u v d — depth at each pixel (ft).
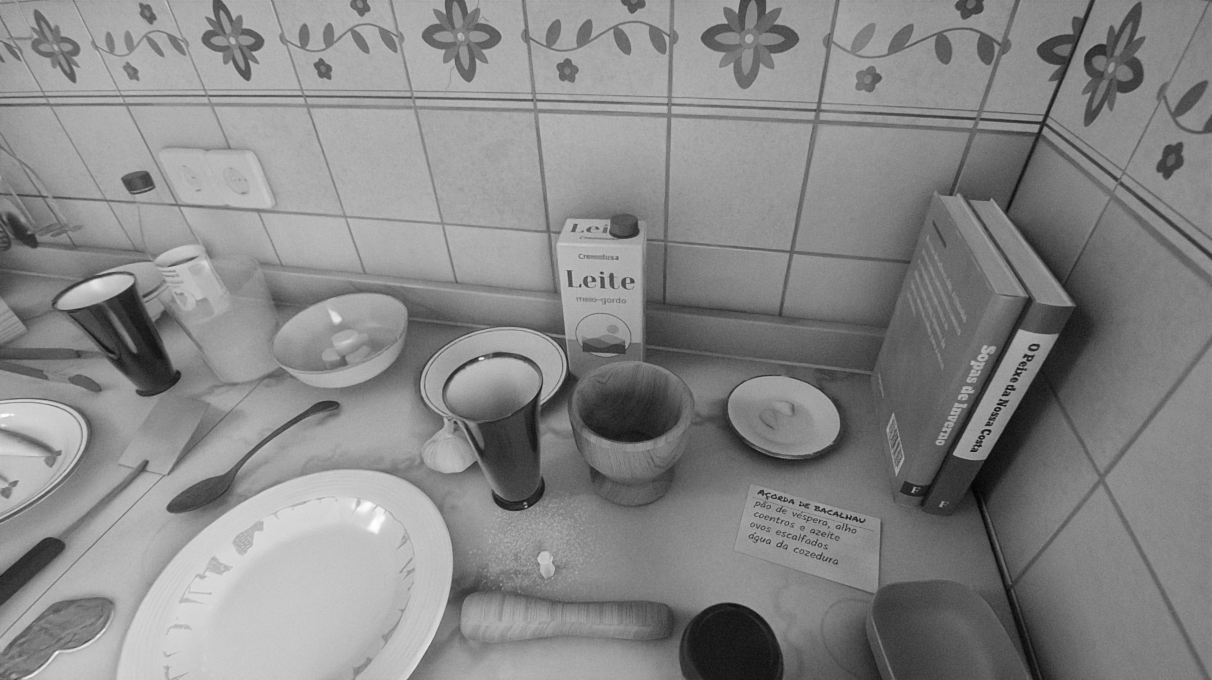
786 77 1.733
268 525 1.697
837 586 1.557
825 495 1.804
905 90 1.678
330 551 1.662
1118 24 1.322
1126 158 1.260
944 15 1.538
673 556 1.648
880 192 1.886
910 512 1.740
